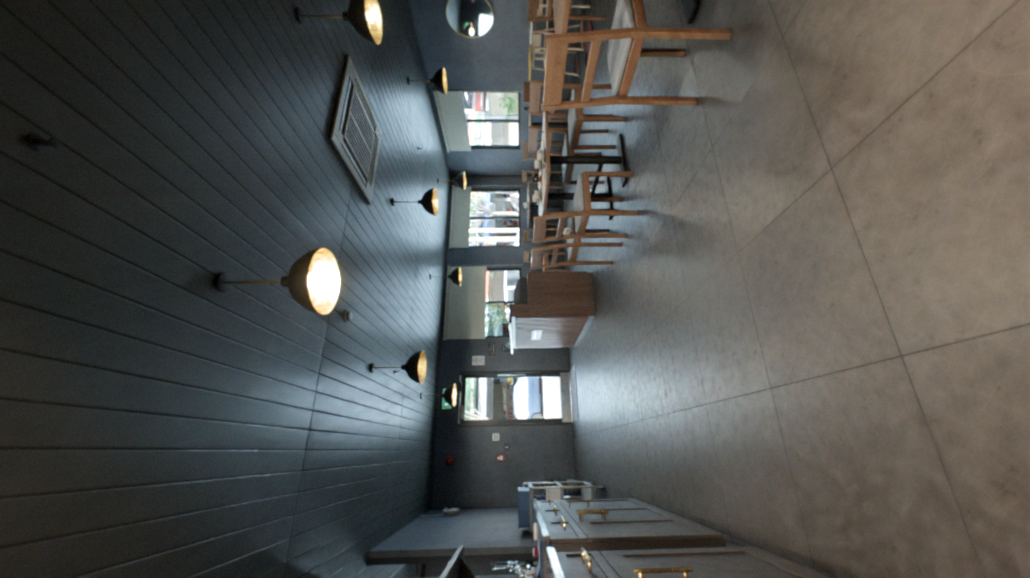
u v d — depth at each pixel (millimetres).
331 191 3322
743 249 1808
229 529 2113
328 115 3281
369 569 4083
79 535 1391
